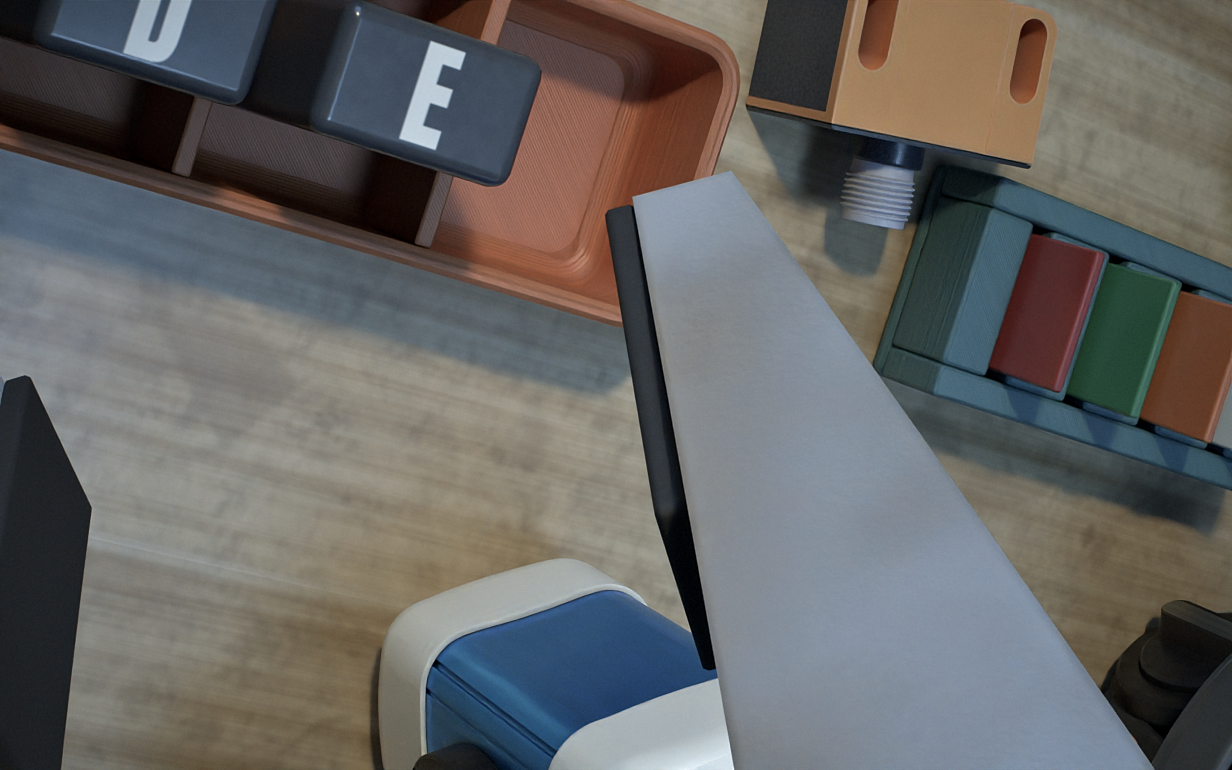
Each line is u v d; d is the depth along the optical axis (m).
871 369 0.135
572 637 0.357
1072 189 0.433
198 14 0.292
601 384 0.396
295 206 0.351
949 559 0.120
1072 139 0.430
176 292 0.356
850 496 0.126
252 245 0.360
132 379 0.356
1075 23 0.424
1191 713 0.411
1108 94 0.431
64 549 0.158
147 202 0.350
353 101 0.305
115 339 0.353
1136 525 0.460
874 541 0.122
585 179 0.381
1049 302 0.400
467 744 0.349
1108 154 0.435
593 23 0.371
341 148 0.360
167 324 0.357
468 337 0.382
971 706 0.111
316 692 0.384
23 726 0.141
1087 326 0.419
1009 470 0.441
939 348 0.405
